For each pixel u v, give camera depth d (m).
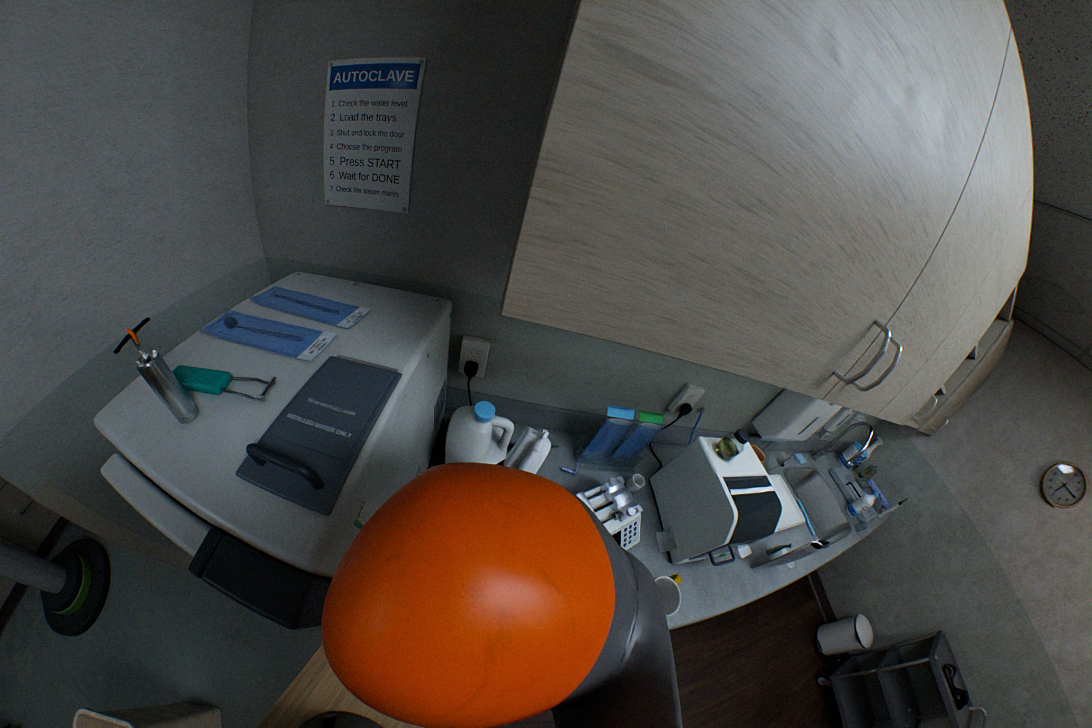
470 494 0.080
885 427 0.867
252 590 0.095
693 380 0.689
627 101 0.112
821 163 0.103
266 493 0.154
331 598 0.051
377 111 0.326
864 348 0.201
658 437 0.839
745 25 0.063
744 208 0.140
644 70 0.098
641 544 0.549
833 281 0.158
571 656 0.052
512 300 0.202
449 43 0.262
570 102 0.116
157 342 0.245
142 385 0.152
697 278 0.179
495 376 0.708
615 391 0.725
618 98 0.111
